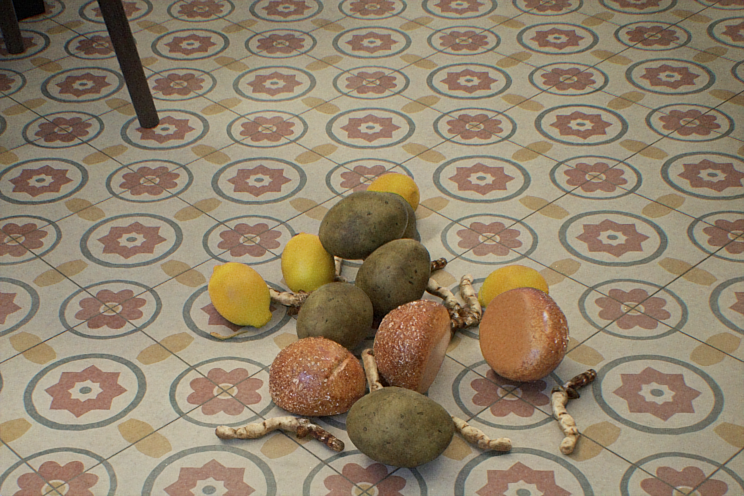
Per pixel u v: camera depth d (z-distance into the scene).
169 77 1.685
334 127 1.549
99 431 1.090
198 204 1.407
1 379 1.155
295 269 1.213
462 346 1.172
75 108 1.617
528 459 1.041
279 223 1.367
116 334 1.207
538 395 1.109
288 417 1.073
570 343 1.169
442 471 1.032
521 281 1.157
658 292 1.232
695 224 1.332
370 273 1.166
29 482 1.039
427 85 1.637
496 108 1.575
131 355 1.179
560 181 1.418
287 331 1.202
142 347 1.189
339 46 1.749
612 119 1.537
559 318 1.082
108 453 1.066
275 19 1.836
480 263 1.287
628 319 1.197
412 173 1.447
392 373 1.079
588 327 1.189
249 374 1.148
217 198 1.416
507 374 1.097
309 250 1.211
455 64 1.686
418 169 1.454
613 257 1.286
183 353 1.178
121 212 1.398
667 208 1.361
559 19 1.794
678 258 1.280
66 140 1.544
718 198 1.373
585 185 1.409
